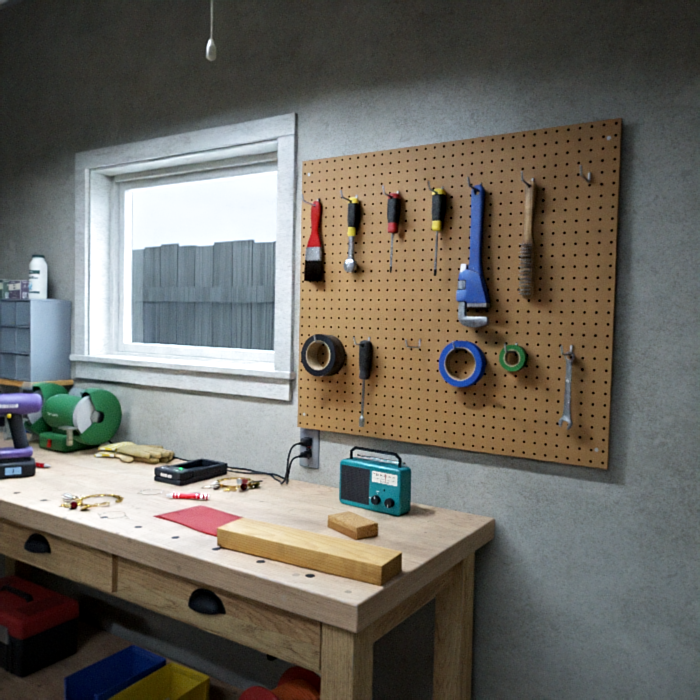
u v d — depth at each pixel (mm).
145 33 2301
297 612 1202
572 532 1552
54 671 2136
